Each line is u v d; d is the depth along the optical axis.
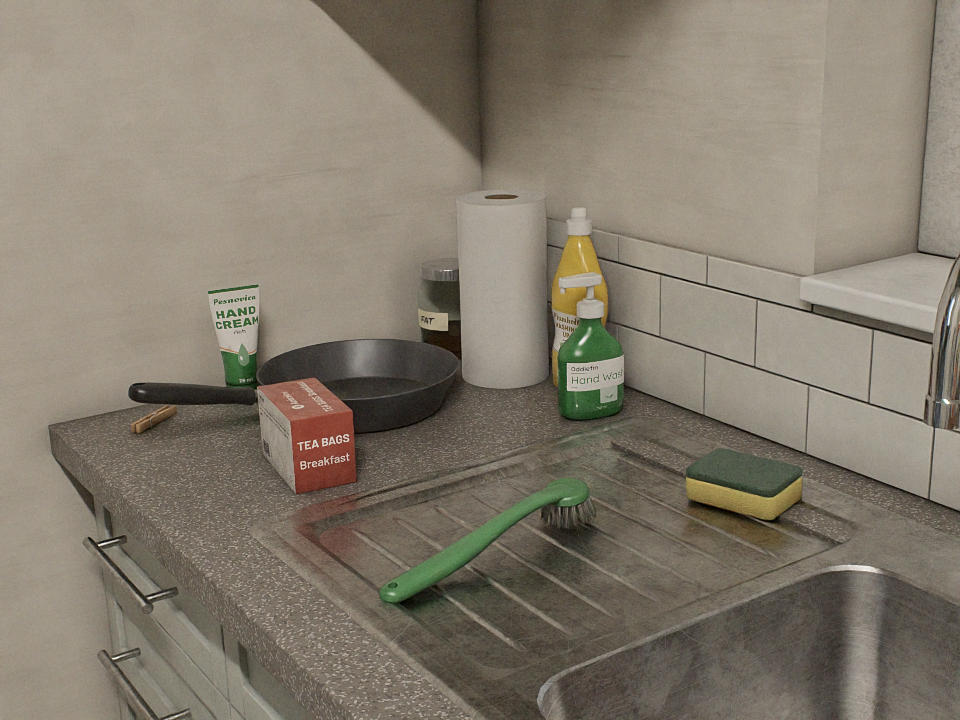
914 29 1.271
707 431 1.392
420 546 1.142
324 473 1.263
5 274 1.413
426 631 0.981
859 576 1.068
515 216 1.495
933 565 1.064
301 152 1.581
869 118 1.264
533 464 1.316
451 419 1.454
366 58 1.601
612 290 1.532
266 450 1.344
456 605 1.031
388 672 0.930
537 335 1.553
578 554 1.112
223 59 1.497
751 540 1.134
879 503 1.194
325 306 1.650
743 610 1.016
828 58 1.212
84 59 1.408
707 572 1.077
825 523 1.155
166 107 1.472
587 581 1.067
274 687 1.141
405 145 1.662
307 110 1.572
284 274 1.606
